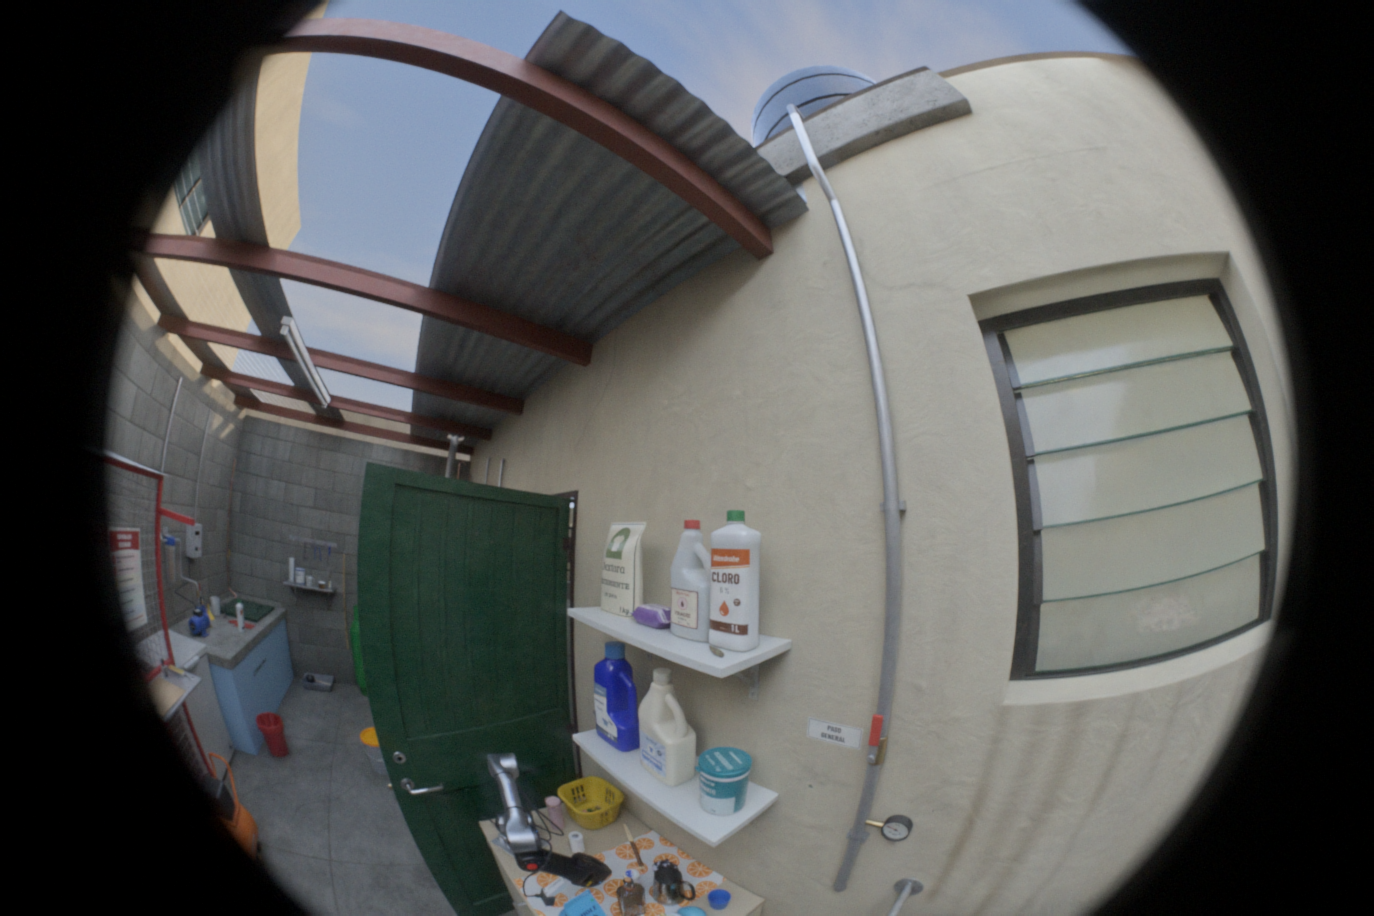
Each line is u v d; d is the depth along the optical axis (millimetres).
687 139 600
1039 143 319
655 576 984
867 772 444
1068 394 435
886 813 406
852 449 645
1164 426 255
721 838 434
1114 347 344
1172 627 178
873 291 646
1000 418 451
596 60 380
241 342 758
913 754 424
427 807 603
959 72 414
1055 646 373
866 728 502
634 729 777
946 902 200
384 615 739
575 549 1358
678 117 547
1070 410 427
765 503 768
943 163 515
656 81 442
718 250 996
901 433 579
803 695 610
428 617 873
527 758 1001
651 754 660
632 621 807
